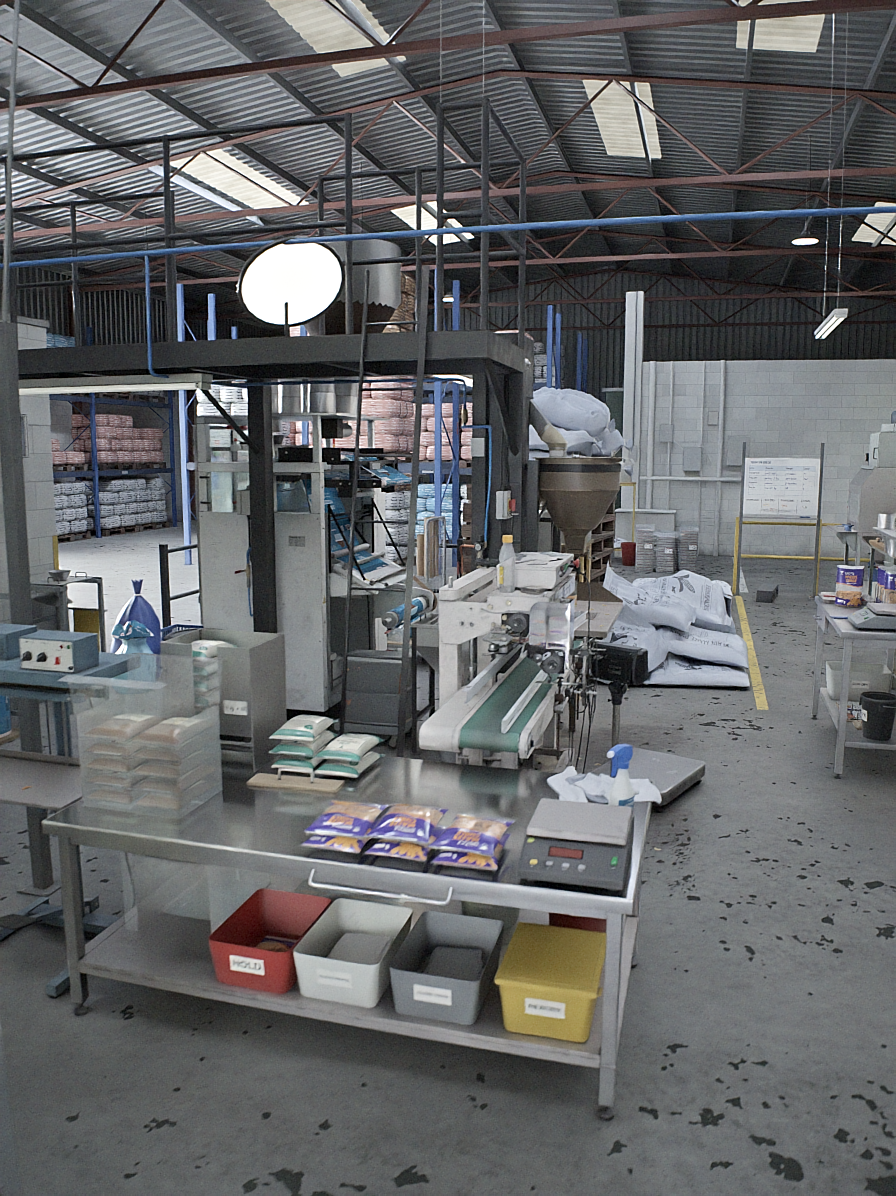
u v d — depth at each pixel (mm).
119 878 3878
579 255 23728
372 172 5038
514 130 14480
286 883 3428
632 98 12642
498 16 10467
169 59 10696
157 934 3045
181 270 19825
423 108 13233
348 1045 2782
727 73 11278
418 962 2850
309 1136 2392
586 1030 2473
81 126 12108
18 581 3547
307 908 3030
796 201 16462
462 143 14538
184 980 2776
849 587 5760
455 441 14250
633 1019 2913
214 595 5845
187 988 2768
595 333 25831
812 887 3805
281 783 3103
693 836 4336
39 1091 2539
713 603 7968
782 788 4953
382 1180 2241
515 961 2581
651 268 24947
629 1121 2449
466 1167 2286
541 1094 2562
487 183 4038
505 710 3607
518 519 5054
